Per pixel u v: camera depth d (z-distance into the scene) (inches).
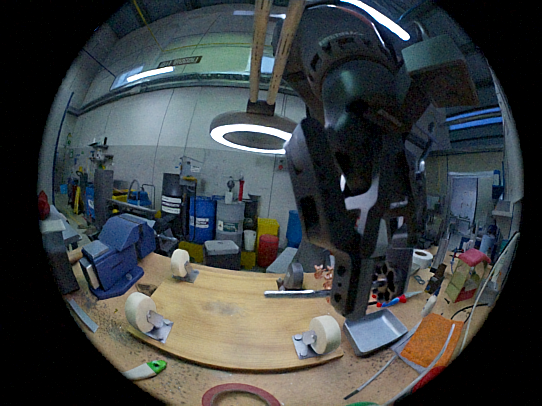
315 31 3.74
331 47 3.34
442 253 14.12
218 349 5.42
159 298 8.00
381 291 2.91
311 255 29.38
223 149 99.27
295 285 12.62
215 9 77.67
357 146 2.86
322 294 2.93
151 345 3.16
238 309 10.19
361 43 2.74
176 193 70.42
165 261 15.01
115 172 81.07
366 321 9.11
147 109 84.56
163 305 7.47
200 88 92.68
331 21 3.22
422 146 133.01
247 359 5.12
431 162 129.21
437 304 7.21
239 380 3.43
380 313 9.37
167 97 87.69
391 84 2.54
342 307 2.24
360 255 2.32
